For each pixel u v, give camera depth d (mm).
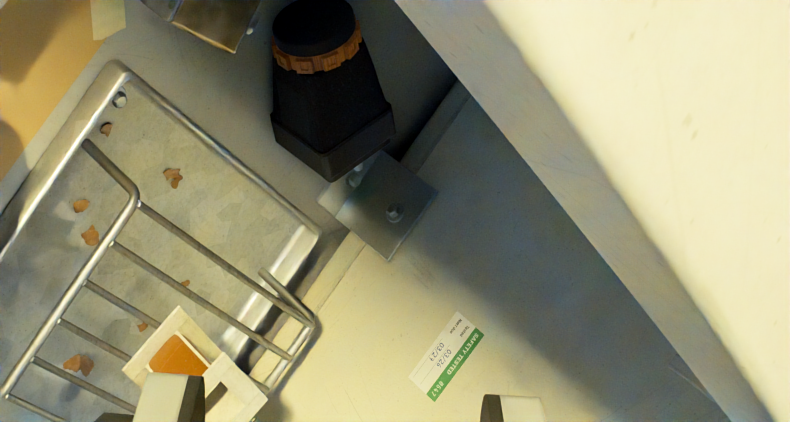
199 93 687
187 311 752
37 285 664
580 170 100
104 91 625
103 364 724
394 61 782
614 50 84
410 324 754
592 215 115
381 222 787
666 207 99
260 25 694
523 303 724
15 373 603
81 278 605
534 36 78
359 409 749
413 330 752
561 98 84
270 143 742
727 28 93
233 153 725
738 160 105
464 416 715
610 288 701
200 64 678
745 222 111
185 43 664
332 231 816
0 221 628
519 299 726
